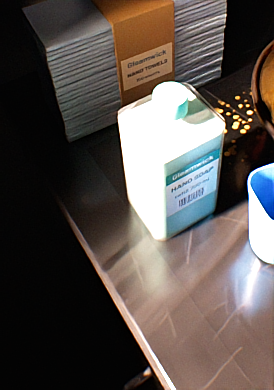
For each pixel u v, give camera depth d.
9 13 2.352
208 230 0.515
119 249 0.504
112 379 1.182
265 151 0.589
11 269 1.398
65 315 1.297
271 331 0.439
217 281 0.475
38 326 1.279
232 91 0.668
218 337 0.437
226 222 0.521
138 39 0.555
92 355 1.223
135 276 0.482
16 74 2.021
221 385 0.410
